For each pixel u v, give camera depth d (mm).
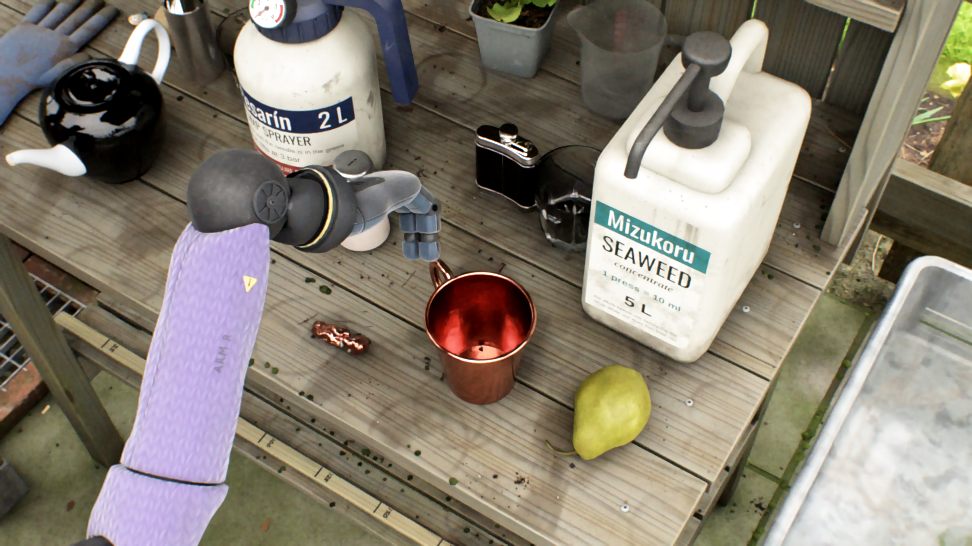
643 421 999
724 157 886
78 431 1875
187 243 775
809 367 2069
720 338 1094
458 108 1281
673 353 1052
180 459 747
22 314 1578
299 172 844
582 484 1004
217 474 765
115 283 1139
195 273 761
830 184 1209
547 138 1253
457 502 1567
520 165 1129
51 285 2139
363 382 1068
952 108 2494
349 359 1083
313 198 806
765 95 960
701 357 1081
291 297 1127
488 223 1181
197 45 1264
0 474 1848
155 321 1137
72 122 1126
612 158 924
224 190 764
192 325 757
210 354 758
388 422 1042
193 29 1245
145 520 733
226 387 766
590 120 1268
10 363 2048
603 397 993
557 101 1286
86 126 1125
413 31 1358
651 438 1030
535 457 1020
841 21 1198
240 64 1082
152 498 736
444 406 1052
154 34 1358
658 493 998
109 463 1938
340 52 1067
